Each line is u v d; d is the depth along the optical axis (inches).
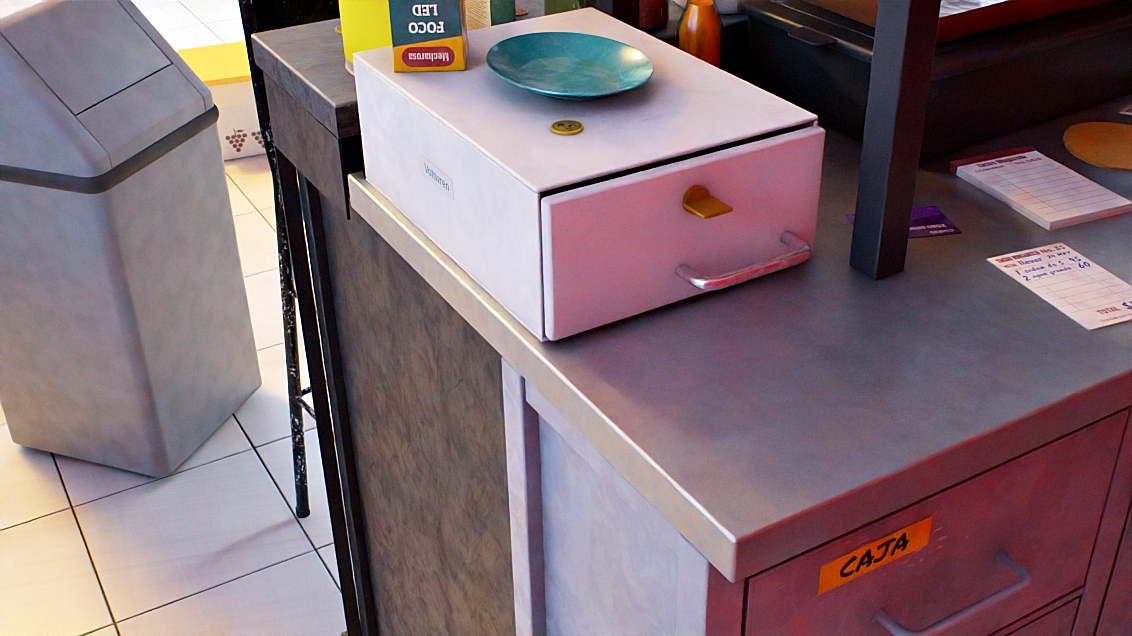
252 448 94.99
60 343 87.08
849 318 36.86
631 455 31.90
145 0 198.07
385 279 50.32
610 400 33.40
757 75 52.06
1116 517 39.85
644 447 31.57
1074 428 34.03
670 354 35.32
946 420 32.35
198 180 88.37
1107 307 37.05
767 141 36.57
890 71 35.55
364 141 44.86
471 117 37.97
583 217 34.05
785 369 34.55
